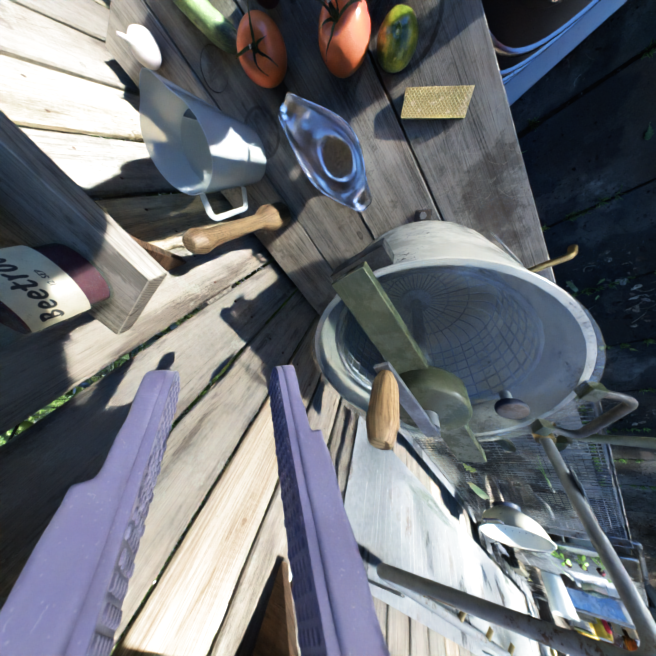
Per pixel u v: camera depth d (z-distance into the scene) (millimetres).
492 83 314
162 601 257
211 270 480
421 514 786
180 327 385
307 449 81
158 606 253
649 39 656
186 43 395
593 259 1005
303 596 59
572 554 972
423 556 698
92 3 494
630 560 845
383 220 468
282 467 85
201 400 369
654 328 1092
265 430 440
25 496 214
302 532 64
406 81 339
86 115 392
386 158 403
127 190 401
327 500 70
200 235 299
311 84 375
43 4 406
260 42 313
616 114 753
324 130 371
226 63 394
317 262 580
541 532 816
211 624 281
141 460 63
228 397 405
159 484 290
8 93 317
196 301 426
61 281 187
